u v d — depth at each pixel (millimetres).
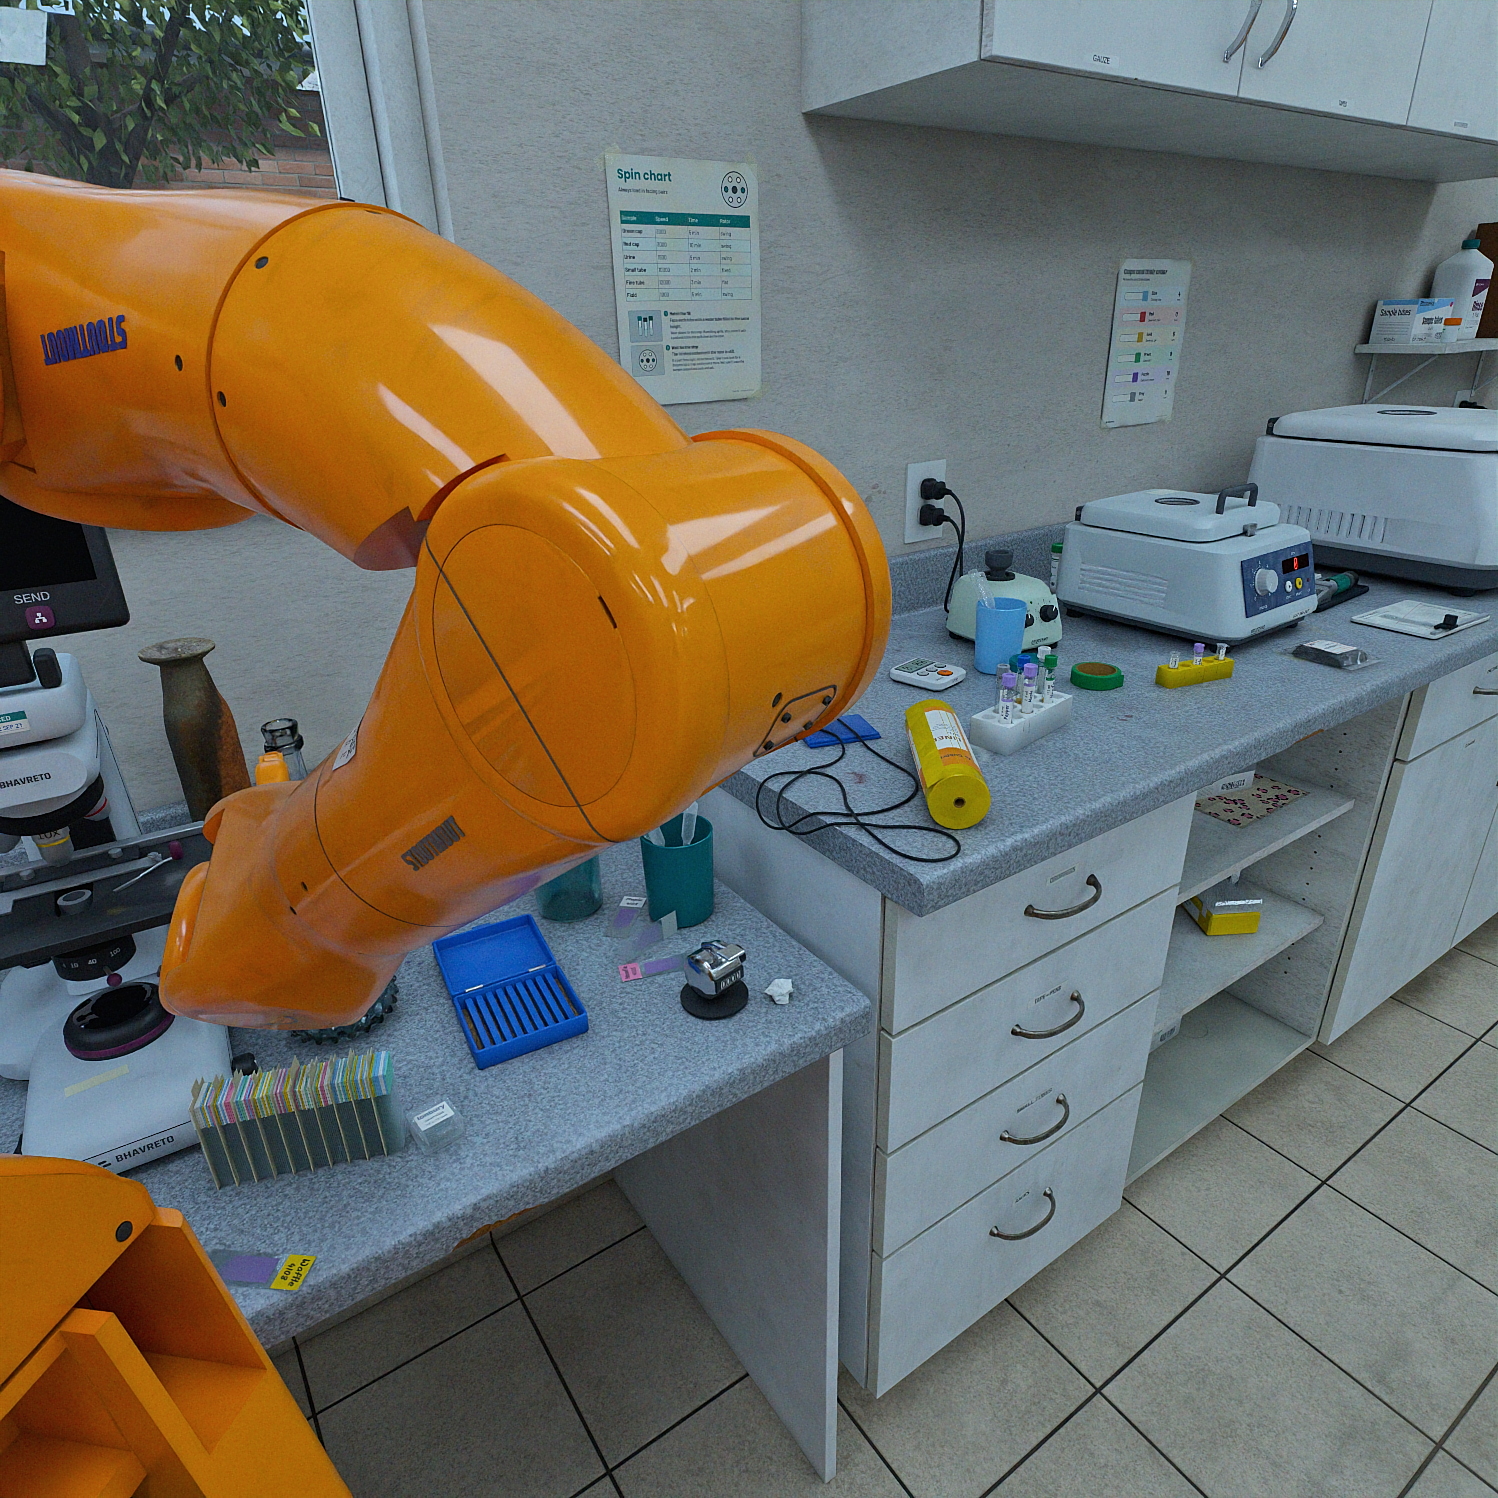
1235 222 1794
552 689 207
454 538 209
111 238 268
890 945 930
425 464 217
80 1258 307
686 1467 1246
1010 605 1343
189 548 1008
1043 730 1131
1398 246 2137
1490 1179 1623
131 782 1049
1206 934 1637
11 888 745
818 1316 1110
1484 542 1554
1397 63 1384
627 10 1079
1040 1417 1291
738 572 204
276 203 255
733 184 1213
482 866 263
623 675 193
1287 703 1208
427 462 217
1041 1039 1144
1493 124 1585
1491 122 1580
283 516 274
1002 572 1430
